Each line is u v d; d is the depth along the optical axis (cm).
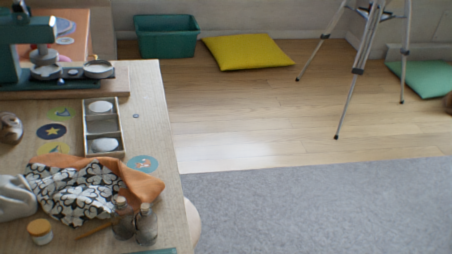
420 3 290.2
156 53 287.4
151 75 131.9
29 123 108.2
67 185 89.9
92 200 84.9
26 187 85.1
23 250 78.2
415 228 186.0
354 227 183.8
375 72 300.1
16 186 86.1
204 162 210.3
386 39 308.8
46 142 102.8
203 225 178.5
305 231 180.0
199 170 205.4
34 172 91.6
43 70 118.9
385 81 290.7
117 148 102.1
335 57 314.4
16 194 83.0
